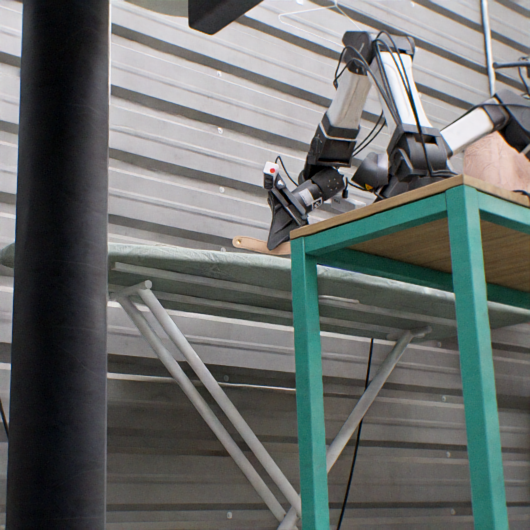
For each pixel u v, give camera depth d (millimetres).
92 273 232
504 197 1289
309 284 1446
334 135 1784
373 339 2251
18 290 232
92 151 239
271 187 1886
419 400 2434
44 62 242
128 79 2041
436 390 2467
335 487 2163
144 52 2109
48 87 240
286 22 2395
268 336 2135
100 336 231
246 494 2004
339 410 2222
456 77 2806
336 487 2165
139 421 1879
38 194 234
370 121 2548
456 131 1880
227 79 2251
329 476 2159
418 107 1532
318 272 1634
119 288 1678
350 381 2277
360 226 1367
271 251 1828
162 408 1917
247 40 2293
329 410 2202
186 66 2178
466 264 1209
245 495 2002
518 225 1319
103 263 236
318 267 1637
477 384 1171
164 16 2143
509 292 1810
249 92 2260
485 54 2926
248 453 2046
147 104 2082
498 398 2631
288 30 2393
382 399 2334
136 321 1647
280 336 2157
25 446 219
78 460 218
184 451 1944
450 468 2424
